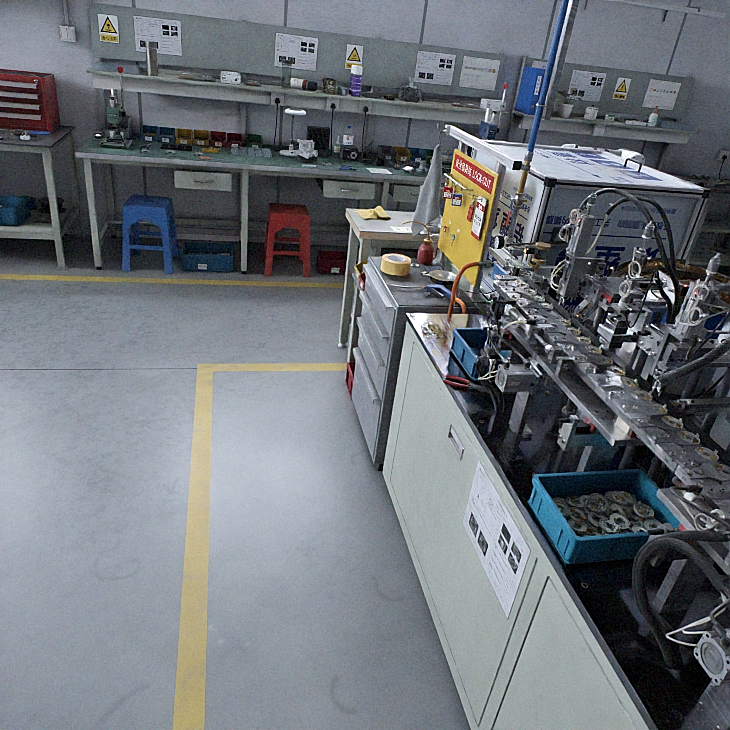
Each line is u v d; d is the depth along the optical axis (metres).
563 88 4.792
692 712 0.931
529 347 1.514
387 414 2.411
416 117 4.509
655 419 1.186
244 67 4.260
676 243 2.279
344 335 3.470
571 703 1.132
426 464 1.936
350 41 4.316
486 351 1.578
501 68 4.620
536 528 1.249
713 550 0.947
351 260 3.250
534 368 1.455
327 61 4.350
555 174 2.171
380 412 2.422
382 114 4.448
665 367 1.178
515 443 1.508
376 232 2.881
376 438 2.484
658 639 1.011
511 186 2.322
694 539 0.929
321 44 4.288
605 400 1.263
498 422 1.582
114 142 3.900
